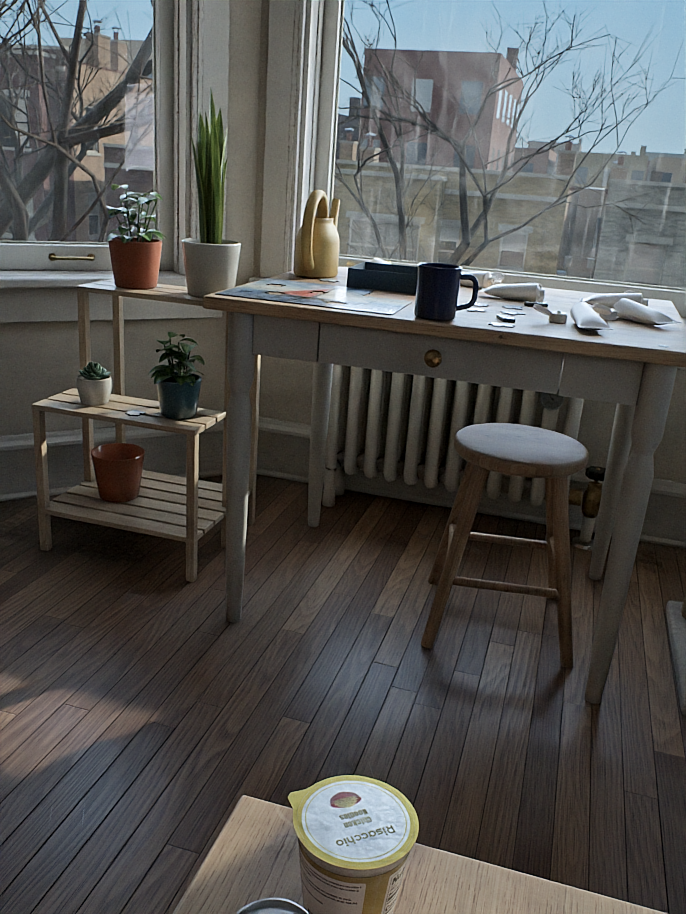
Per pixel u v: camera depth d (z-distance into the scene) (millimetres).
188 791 1378
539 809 1394
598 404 2410
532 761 1507
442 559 2083
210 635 1831
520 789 1436
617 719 1643
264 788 1397
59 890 1178
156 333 2511
